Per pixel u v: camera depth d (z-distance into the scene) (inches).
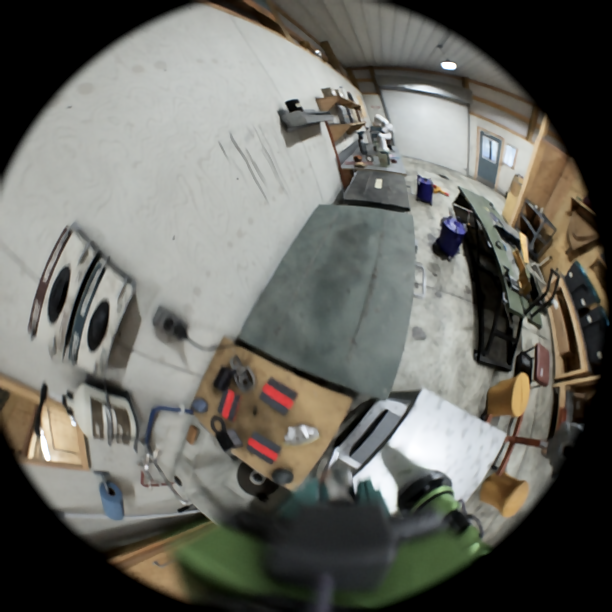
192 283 18.16
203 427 19.21
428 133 62.67
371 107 73.57
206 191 15.49
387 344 16.10
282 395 17.18
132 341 12.13
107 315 7.66
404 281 18.61
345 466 31.68
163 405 15.85
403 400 17.01
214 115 9.53
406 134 85.46
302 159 28.01
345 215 28.38
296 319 21.41
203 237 17.65
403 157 117.25
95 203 4.50
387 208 28.45
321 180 37.11
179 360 18.23
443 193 67.36
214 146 12.91
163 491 9.71
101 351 6.97
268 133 18.15
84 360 4.95
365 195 30.20
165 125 5.81
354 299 20.01
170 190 11.65
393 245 21.71
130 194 7.82
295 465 12.54
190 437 17.33
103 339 7.27
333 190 44.75
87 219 4.37
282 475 10.71
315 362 18.01
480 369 26.53
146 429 12.41
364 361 16.21
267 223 26.32
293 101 13.91
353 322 18.71
